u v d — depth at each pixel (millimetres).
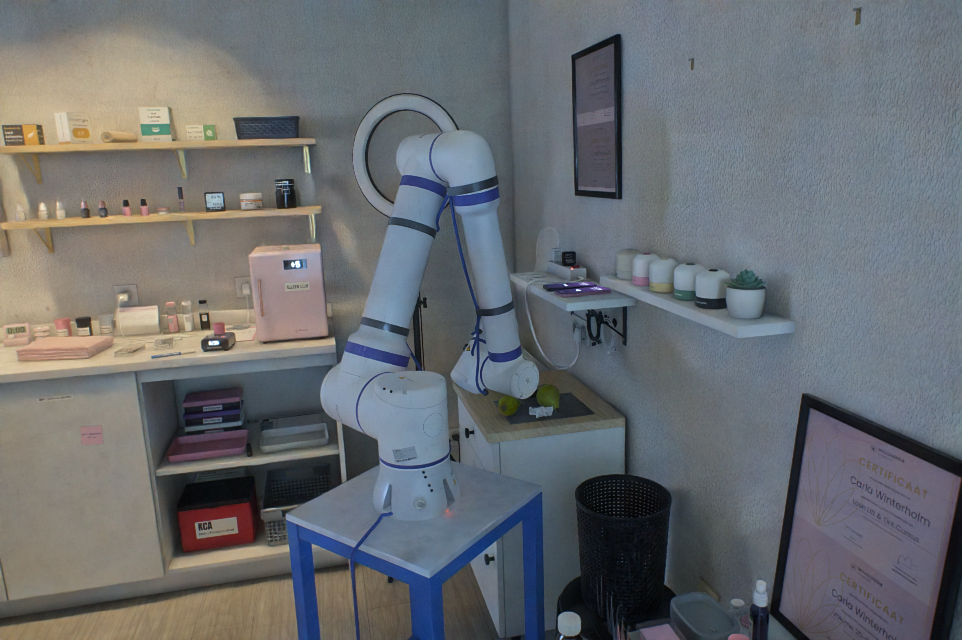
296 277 2429
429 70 2788
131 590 2504
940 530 947
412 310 1670
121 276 2679
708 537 1592
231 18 2590
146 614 2410
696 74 1482
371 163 2808
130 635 2302
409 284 1644
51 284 2629
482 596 2440
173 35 2558
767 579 1380
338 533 1436
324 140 2749
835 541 1134
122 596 2501
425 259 1673
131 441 2335
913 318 983
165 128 2496
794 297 1230
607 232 2013
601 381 2153
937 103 917
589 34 2023
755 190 1315
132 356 2353
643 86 1722
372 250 2877
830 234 1130
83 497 2335
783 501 1309
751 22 1285
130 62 2544
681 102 1551
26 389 2229
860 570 1082
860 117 1048
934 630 947
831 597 1141
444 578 1334
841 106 1084
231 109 2651
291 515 1519
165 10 2536
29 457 2272
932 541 959
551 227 2500
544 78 2442
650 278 1555
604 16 1912
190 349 2419
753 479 1399
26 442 2261
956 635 956
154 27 2539
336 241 2837
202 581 2557
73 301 2658
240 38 2610
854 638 1093
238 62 2625
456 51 2797
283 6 2622
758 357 1349
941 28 902
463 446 2332
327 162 2768
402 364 1641
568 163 2278
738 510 1461
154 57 2558
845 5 1059
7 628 2362
